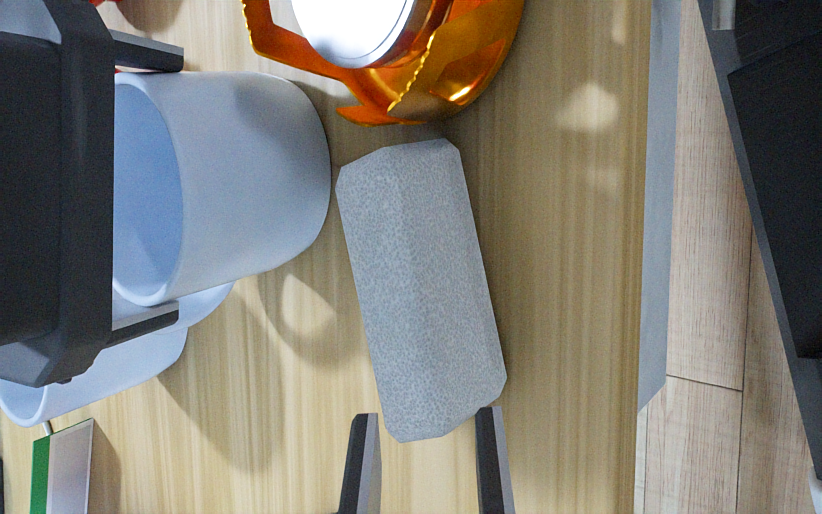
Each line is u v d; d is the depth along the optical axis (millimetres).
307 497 438
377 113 348
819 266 760
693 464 1059
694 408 1048
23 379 290
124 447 547
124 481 553
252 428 459
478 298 332
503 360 347
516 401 346
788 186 768
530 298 334
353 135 383
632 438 335
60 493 563
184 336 483
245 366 456
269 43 331
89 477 582
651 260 387
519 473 350
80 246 284
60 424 598
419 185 311
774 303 801
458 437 368
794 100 755
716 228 1000
